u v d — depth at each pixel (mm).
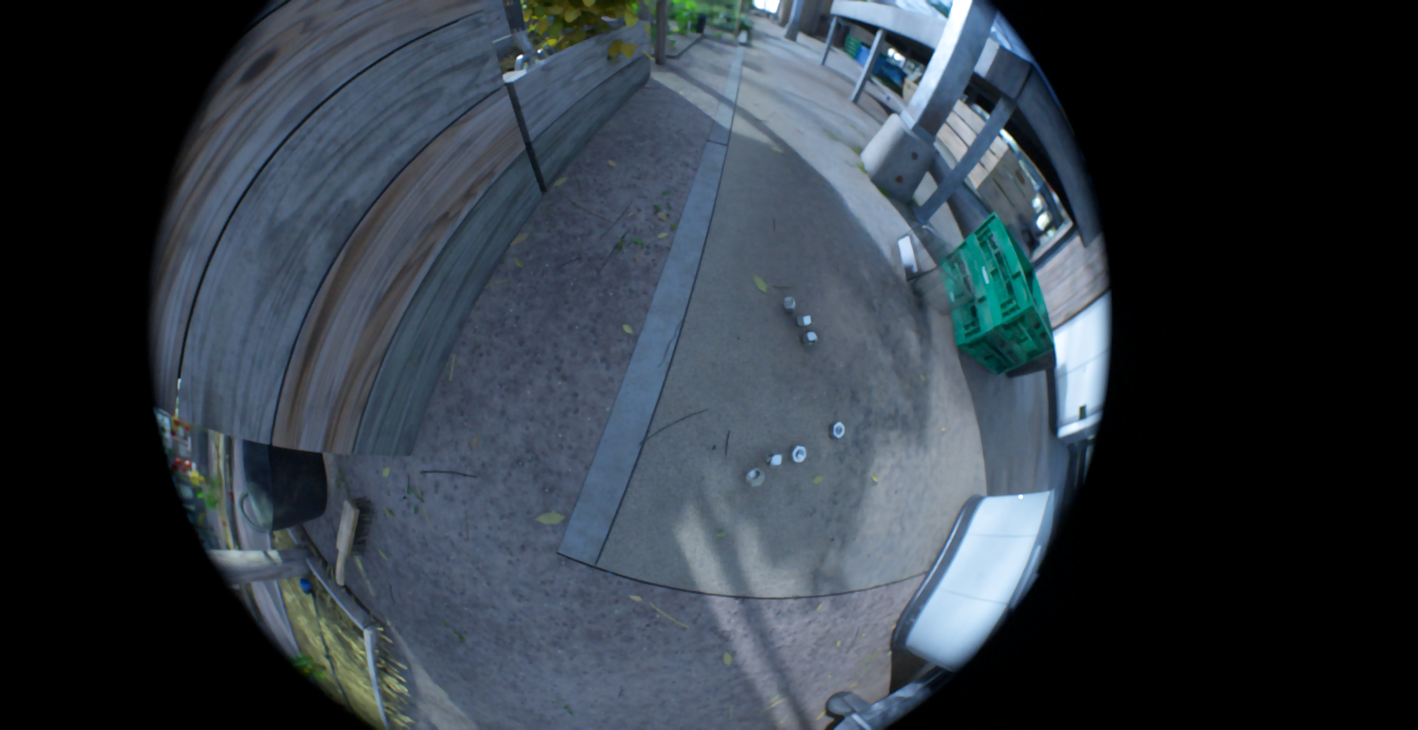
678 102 759
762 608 244
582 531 319
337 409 205
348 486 311
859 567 244
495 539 307
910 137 412
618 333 437
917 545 223
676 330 436
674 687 171
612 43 498
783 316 441
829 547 276
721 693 148
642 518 329
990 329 262
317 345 173
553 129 485
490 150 355
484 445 369
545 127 458
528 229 529
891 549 241
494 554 296
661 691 167
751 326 437
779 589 257
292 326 137
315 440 165
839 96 999
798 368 405
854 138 751
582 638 234
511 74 344
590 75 502
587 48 430
